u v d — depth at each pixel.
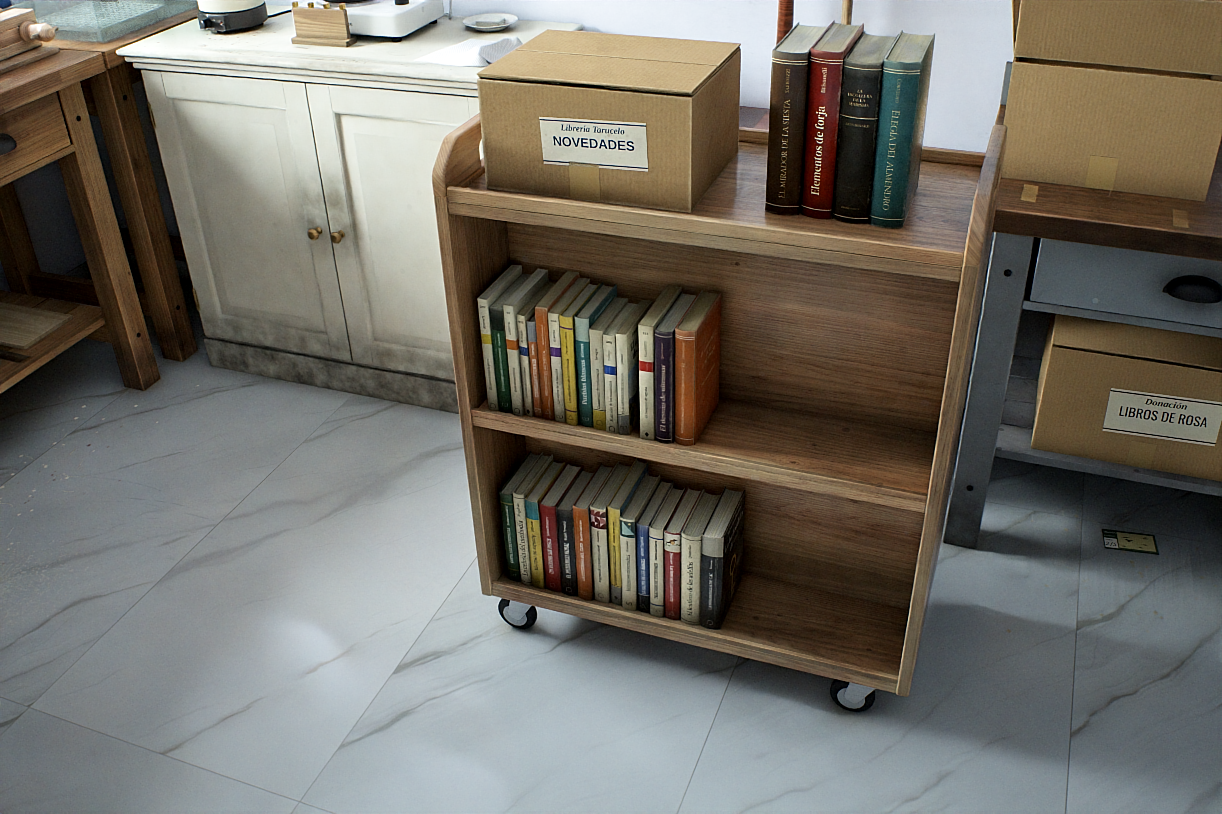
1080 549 2.349
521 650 2.147
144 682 2.094
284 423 2.832
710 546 1.907
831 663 1.915
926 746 1.926
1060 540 2.375
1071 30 1.844
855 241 1.500
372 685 2.079
